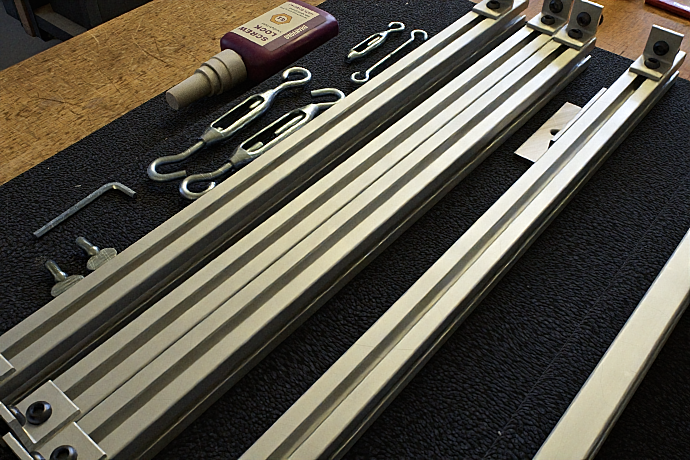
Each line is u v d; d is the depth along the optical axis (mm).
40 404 291
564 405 300
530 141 463
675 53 478
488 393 331
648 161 453
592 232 407
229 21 677
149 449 301
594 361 316
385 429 318
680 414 297
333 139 428
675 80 515
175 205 423
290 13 578
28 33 2399
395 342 331
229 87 540
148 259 368
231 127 463
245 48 542
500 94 463
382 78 476
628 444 287
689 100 502
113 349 319
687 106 497
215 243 391
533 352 348
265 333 333
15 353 325
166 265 357
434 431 317
